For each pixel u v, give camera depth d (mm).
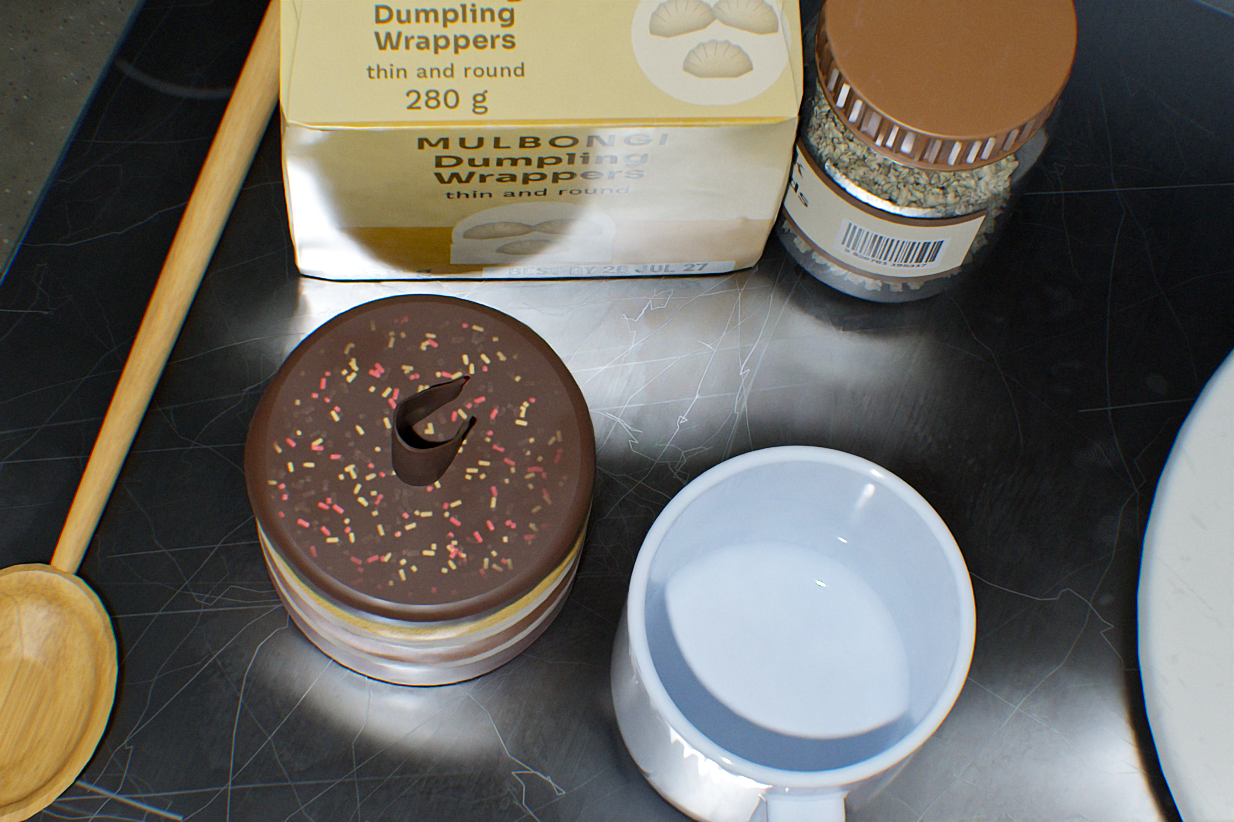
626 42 753
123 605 817
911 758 757
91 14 1798
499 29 752
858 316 854
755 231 822
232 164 841
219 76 861
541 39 752
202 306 842
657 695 723
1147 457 848
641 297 851
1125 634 834
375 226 804
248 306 843
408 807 807
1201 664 811
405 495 752
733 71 753
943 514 840
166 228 847
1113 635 834
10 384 832
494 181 777
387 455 755
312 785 807
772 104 751
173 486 827
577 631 824
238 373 837
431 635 758
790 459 742
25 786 788
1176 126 877
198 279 834
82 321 838
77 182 849
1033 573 837
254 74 848
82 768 785
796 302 854
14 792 787
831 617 819
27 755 796
